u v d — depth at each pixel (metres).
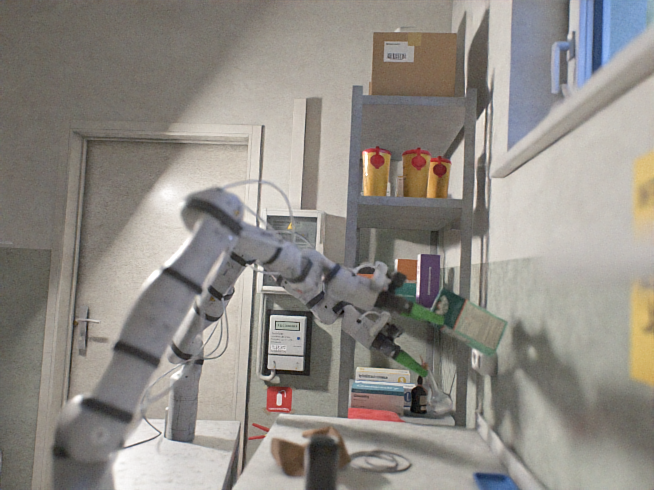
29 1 2.704
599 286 0.811
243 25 2.618
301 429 1.468
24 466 2.554
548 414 1.006
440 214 1.828
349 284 1.206
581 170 0.900
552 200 1.035
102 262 2.729
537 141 1.041
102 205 2.748
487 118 1.654
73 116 2.649
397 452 1.314
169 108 2.617
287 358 2.440
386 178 1.750
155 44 2.643
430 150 2.258
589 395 0.830
